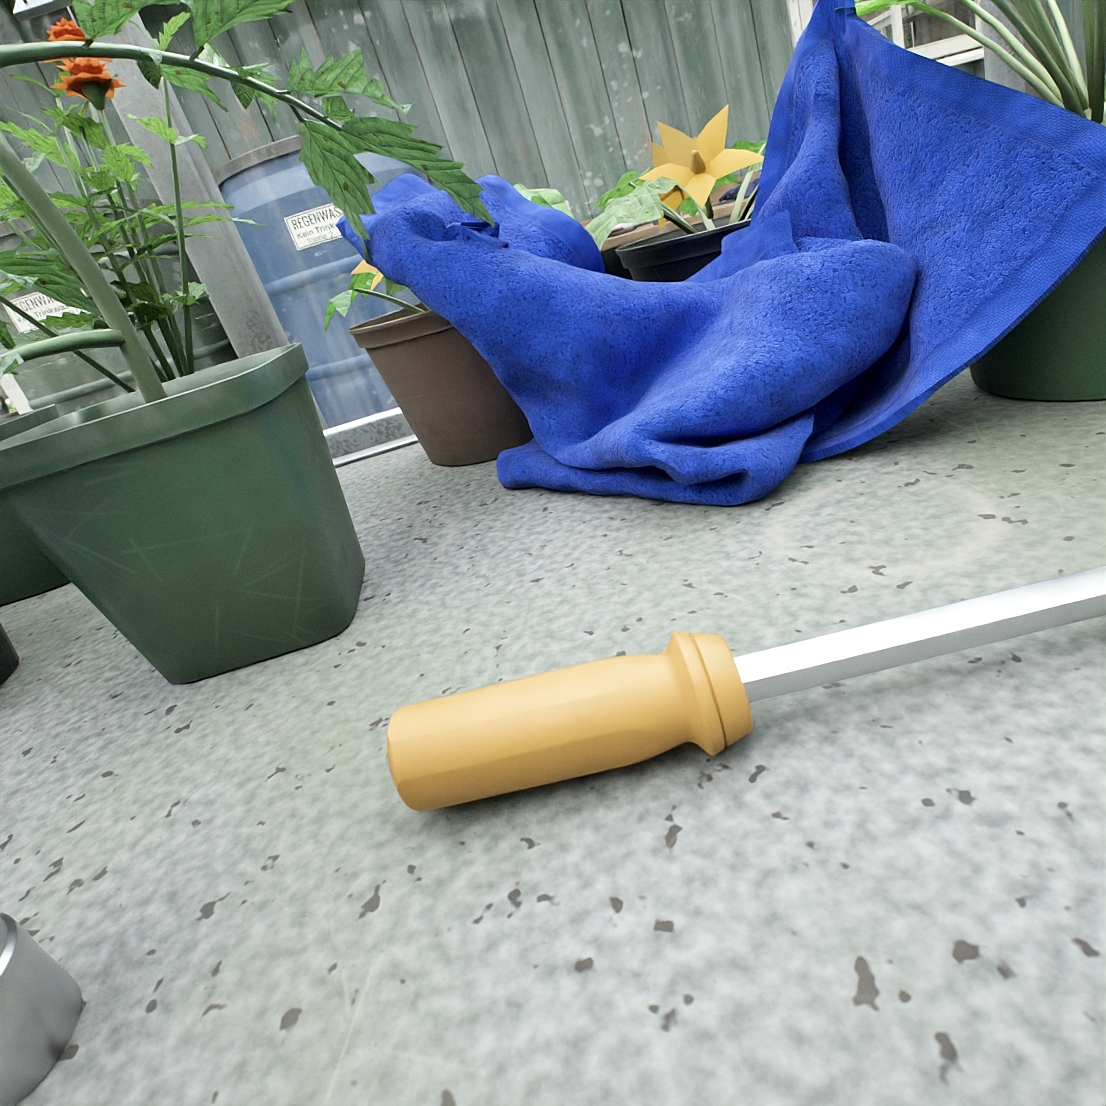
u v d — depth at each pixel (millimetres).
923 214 227
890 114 236
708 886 109
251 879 137
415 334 323
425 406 350
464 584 236
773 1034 88
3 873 159
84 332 199
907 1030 84
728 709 123
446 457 368
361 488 383
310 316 1821
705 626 176
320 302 1793
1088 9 199
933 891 99
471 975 106
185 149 460
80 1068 108
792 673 129
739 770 130
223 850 147
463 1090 91
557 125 2280
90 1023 115
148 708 215
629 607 194
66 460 178
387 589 249
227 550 201
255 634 217
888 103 236
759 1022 89
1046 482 194
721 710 122
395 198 315
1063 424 224
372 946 116
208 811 160
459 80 2185
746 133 2382
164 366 343
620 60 2235
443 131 2260
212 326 1971
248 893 134
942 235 220
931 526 189
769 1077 83
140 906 138
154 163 459
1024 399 251
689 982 97
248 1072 101
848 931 97
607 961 103
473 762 126
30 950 114
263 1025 107
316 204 1687
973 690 132
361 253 284
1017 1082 76
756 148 376
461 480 346
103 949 130
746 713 124
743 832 117
